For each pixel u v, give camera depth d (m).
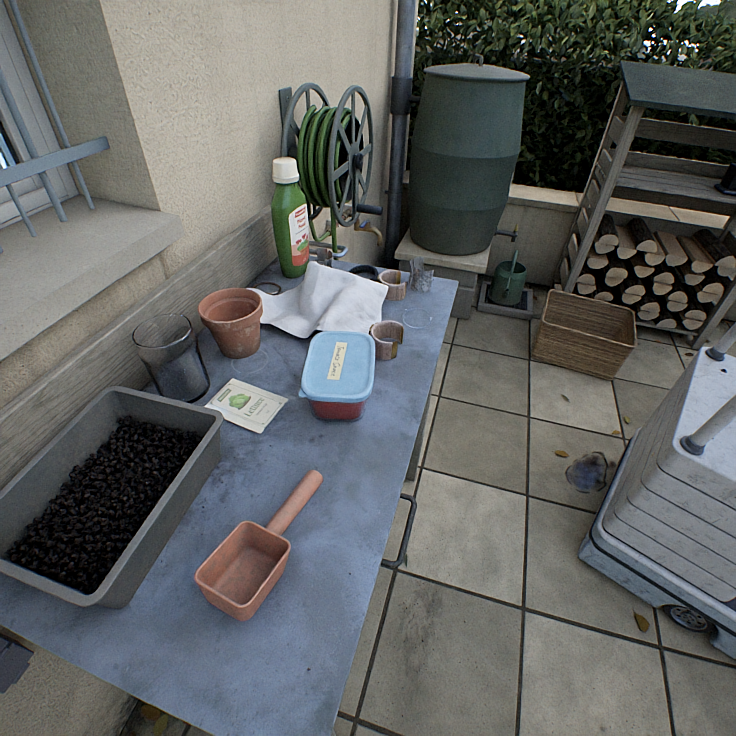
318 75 1.220
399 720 0.989
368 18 1.491
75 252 0.614
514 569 1.281
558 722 0.985
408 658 1.094
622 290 2.126
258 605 0.421
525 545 1.342
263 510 0.529
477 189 1.860
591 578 1.260
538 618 1.172
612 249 2.005
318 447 0.608
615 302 2.241
